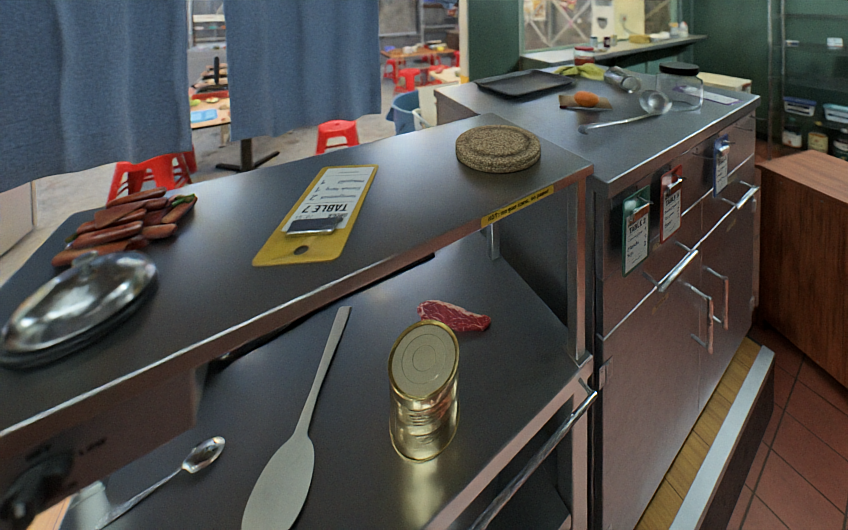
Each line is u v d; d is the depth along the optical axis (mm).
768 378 926
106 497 350
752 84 2953
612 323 547
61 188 2164
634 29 3527
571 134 714
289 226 354
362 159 517
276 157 2641
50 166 898
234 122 1143
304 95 1281
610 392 544
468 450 392
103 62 971
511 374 477
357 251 322
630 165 574
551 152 538
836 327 1001
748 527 739
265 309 258
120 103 978
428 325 476
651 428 626
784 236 1144
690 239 723
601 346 536
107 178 2296
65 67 924
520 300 601
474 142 541
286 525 328
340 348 515
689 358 725
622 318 565
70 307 229
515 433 408
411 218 373
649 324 620
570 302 505
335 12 1358
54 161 903
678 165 648
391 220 370
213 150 2757
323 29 1330
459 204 400
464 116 932
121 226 323
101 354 222
